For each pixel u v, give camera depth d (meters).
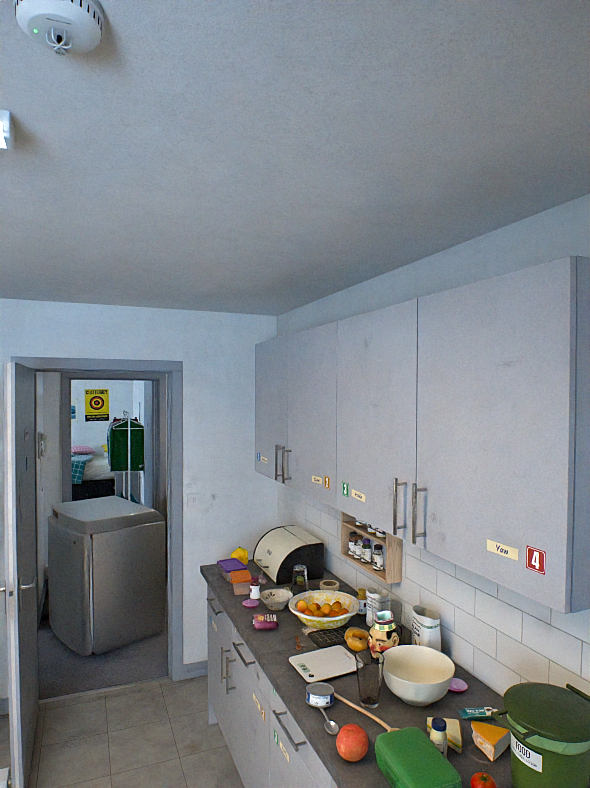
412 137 1.014
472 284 1.225
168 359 3.143
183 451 3.188
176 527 3.162
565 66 0.778
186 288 2.523
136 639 3.674
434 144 1.042
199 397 3.222
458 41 0.728
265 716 1.852
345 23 0.695
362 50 0.752
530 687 1.219
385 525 1.585
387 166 1.148
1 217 1.483
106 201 1.365
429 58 0.768
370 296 2.298
